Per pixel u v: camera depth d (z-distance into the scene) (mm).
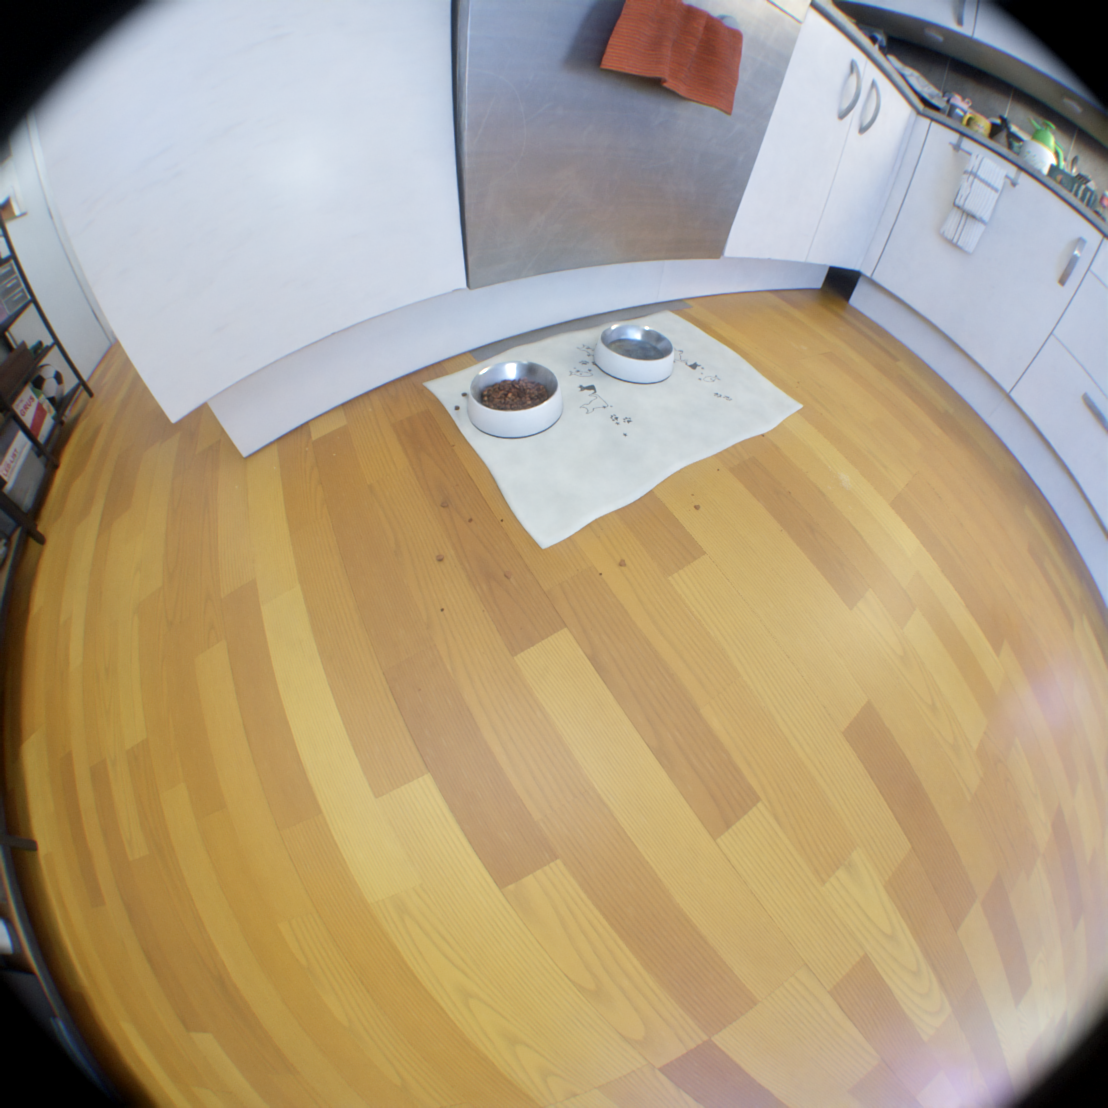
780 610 446
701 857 310
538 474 525
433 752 353
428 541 470
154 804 260
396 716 367
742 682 402
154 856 223
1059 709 348
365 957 233
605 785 347
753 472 556
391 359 592
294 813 302
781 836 316
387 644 404
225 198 203
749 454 575
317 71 135
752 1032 191
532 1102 146
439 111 256
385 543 466
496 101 258
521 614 431
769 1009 207
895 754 352
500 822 324
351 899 266
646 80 274
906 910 244
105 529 451
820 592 461
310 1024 166
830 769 350
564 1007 225
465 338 647
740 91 302
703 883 296
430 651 404
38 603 343
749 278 903
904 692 392
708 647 421
